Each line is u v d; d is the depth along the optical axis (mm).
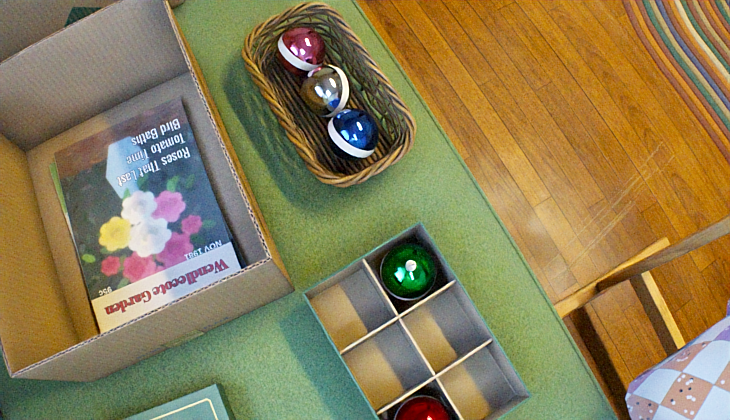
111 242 755
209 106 622
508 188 1262
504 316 729
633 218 1231
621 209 1238
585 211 1240
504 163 1279
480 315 665
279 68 828
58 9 732
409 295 685
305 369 718
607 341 1156
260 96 829
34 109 738
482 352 709
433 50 1367
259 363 722
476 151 1289
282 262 727
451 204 774
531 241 1226
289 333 733
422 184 783
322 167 753
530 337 720
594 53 1354
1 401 732
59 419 706
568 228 1231
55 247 767
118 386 717
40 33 748
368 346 717
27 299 634
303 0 873
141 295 733
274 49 849
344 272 706
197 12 876
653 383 597
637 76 1333
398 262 680
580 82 1331
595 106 1312
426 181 784
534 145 1289
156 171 781
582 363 724
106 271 744
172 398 711
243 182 638
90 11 773
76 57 693
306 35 766
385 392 700
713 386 508
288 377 716
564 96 1322
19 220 702
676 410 561
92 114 816
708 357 523
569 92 1324
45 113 758
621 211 1237
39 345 614
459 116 1315
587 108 1311
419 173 787
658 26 1368
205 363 723
